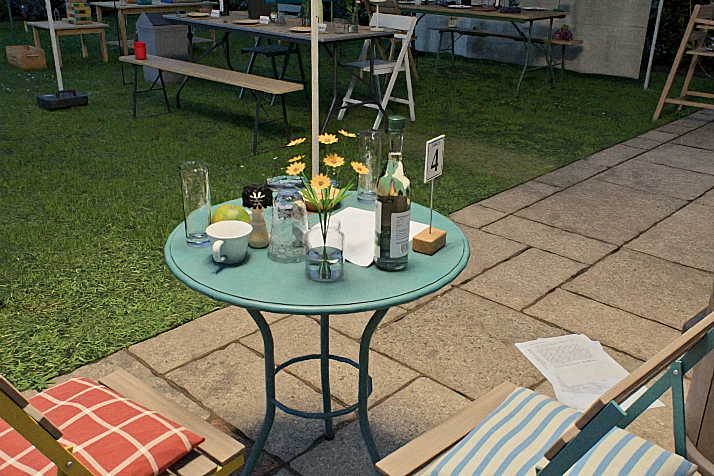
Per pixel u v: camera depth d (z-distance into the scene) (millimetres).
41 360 2316
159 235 3311
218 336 2477
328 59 8472
